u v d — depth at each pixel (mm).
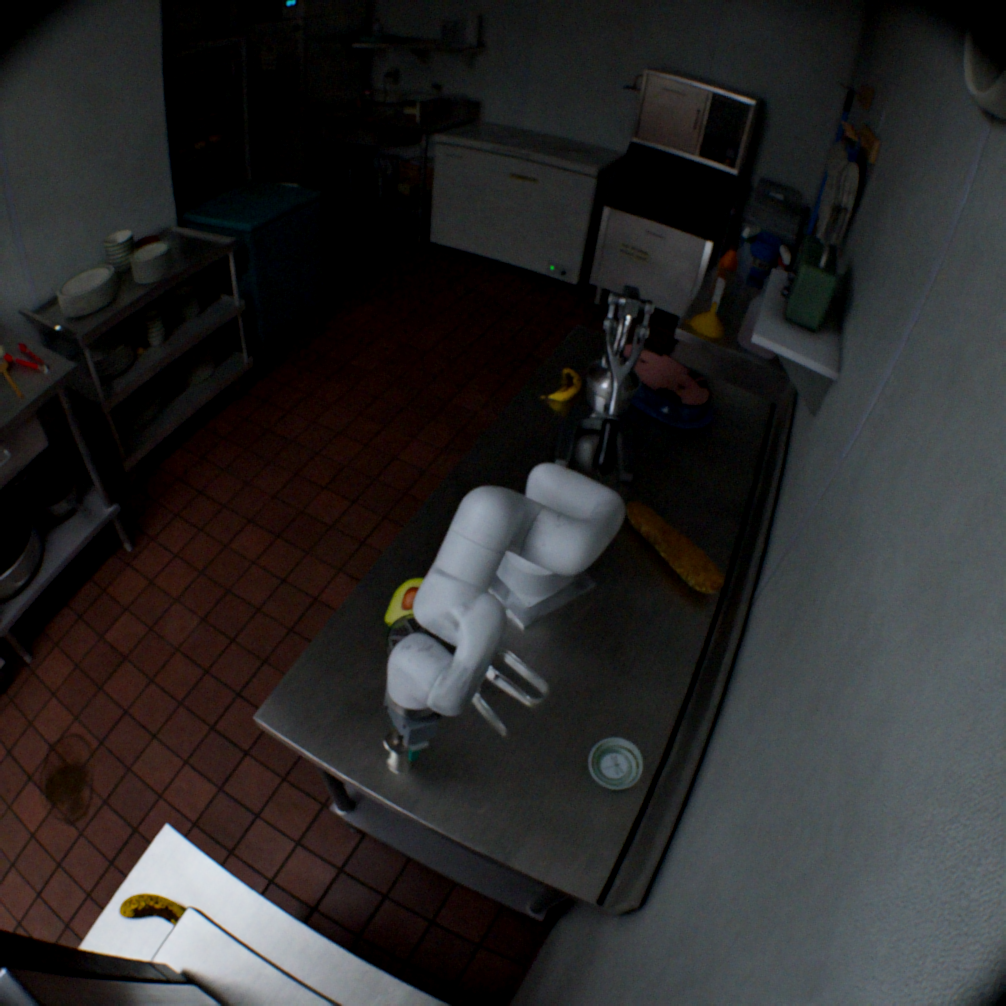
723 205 3021
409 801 954
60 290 1861
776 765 601
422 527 1328
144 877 773
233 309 2500
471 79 3683
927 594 416
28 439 1527
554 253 3749
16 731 1672
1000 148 403
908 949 213
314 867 1601
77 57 1437
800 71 2662
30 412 1486
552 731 1060
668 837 850
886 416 704
